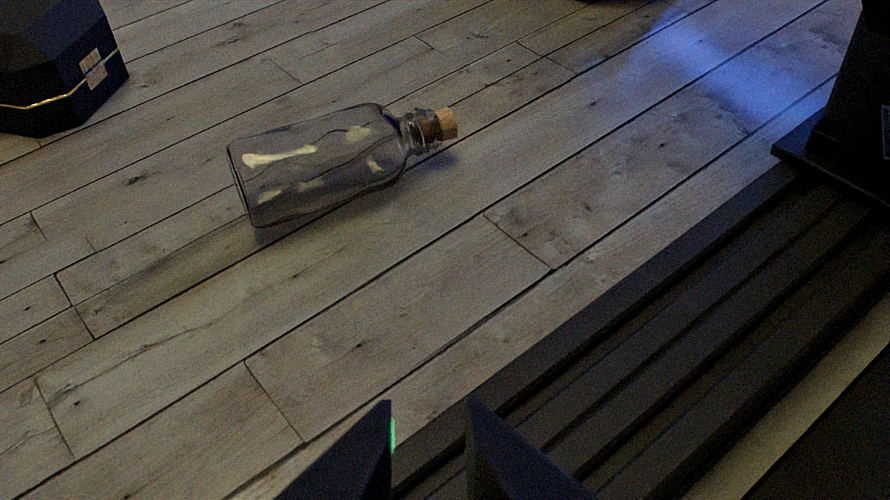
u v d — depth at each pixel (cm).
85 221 34.2
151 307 30.4
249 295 30.6
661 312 25.3
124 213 34.5
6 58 36.1
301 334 29.1
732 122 37.4
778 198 29.3
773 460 24.6
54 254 32.8
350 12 46.9
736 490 23.9
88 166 37.1
